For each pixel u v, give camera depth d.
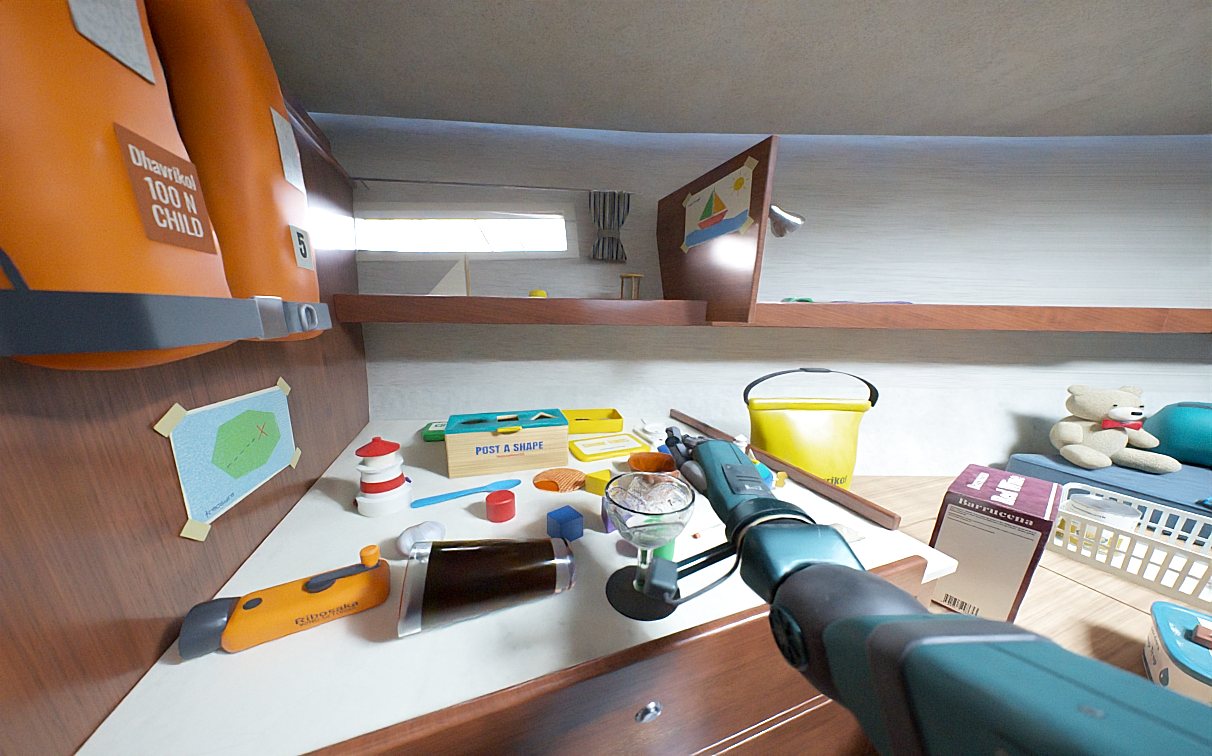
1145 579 0.560
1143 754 0.078
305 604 0.306
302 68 0.728
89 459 0.244
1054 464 0.843
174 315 0.209
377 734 0.219
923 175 1.004
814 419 0.713
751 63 0.708
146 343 0.193
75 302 0.174
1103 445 0.826
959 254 0.983
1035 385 0.989
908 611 0.167
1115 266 0.974
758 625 0.309
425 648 0.295
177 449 0.315
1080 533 0.610
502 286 0.919
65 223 0.168
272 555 0.404
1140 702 0.094
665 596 0.221
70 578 0.228
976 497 0.475
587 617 0.328
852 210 0.990
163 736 0.232
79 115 0.169
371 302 0.720
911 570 0.376
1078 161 1.004
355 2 0.571
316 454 0.589
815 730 0.423
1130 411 0.783
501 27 0.621
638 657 0.271
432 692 0.261
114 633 0.252
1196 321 0.817
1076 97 0.816
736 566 0.238
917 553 0.424
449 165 0.926
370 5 0.577
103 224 0.179
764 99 0.828
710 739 0.352
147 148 0.201
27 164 0.157
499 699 0.240
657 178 0.988
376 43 0.659
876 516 0.481
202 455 0.343
